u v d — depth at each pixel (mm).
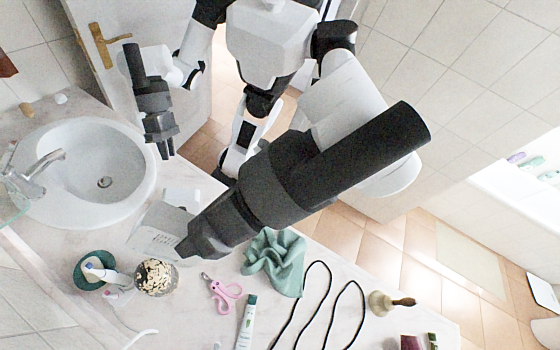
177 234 248
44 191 562
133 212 615
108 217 573
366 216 1774
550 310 1591
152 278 398
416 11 780
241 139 1012
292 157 175
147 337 453
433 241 1770
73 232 544
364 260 1526
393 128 121
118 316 458
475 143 981
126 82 960
